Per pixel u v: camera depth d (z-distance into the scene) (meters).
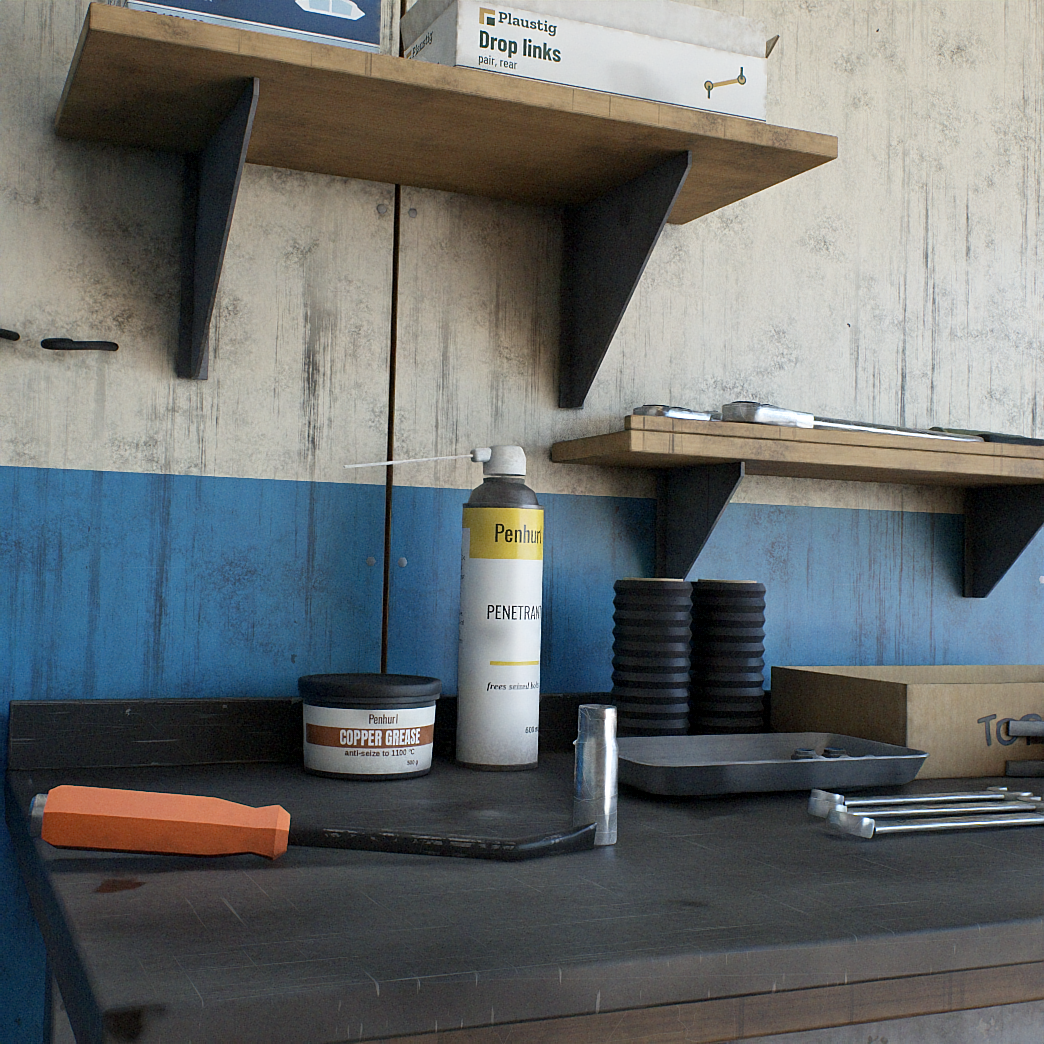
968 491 1.418
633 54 1.032
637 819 0.876
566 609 1.237
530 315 1.229
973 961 0.631
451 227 1.201
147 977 0.518
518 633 1.077
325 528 1.150
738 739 1.095
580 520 1.245
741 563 1.312
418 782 1.003
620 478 1.262
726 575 1.305
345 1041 0.513
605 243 1.185
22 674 1.052
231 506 1.119
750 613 1.154
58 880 0.670
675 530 1.260
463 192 1.199
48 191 1.068
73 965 0.563
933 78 1.418
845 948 0.603
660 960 0.567
